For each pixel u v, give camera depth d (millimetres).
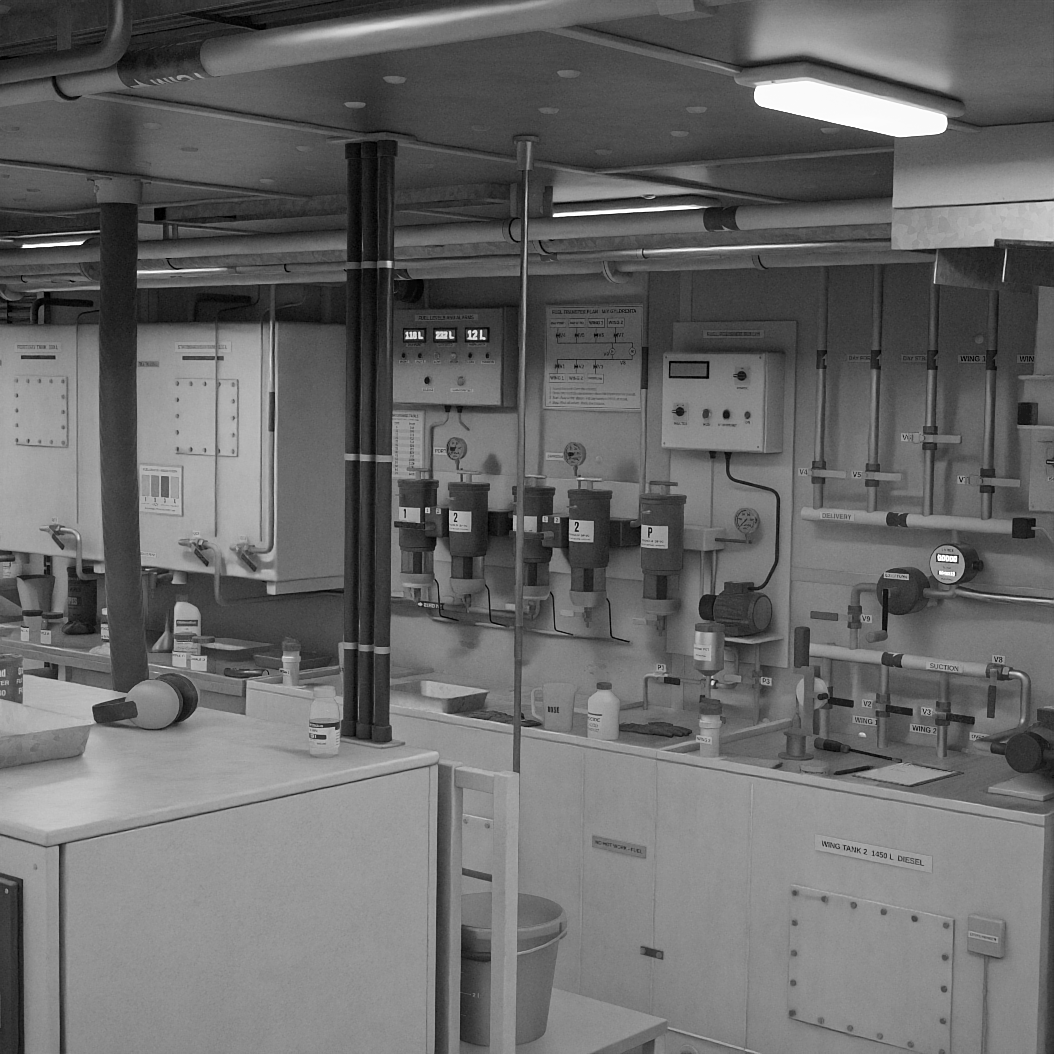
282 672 5613
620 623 5473
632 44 2061
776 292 5075
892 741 4913
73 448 6364
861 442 4929
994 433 4685
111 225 3521
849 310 4933
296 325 5748
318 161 3258
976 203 2711
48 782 2642
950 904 4137
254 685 5587
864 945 4273
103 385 3549
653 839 4653
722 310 5191
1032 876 4008
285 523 5762
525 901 3267
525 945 3079
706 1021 4579
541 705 5352
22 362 6528
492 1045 2927
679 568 5118
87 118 2760
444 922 2983
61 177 3584
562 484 5572
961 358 4728
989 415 4581
